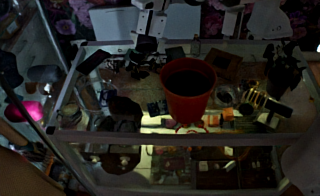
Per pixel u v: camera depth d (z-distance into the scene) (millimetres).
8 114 872
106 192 1235
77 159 975
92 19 1822
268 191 1101
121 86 2144
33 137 1527
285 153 657
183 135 749
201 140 738
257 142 730
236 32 1982
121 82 2176
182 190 1152
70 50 2170
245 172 1159
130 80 2184
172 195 1173
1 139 1191
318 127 489
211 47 1045
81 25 1966
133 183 1195
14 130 685
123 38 1962
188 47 1056
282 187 1045
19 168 727
